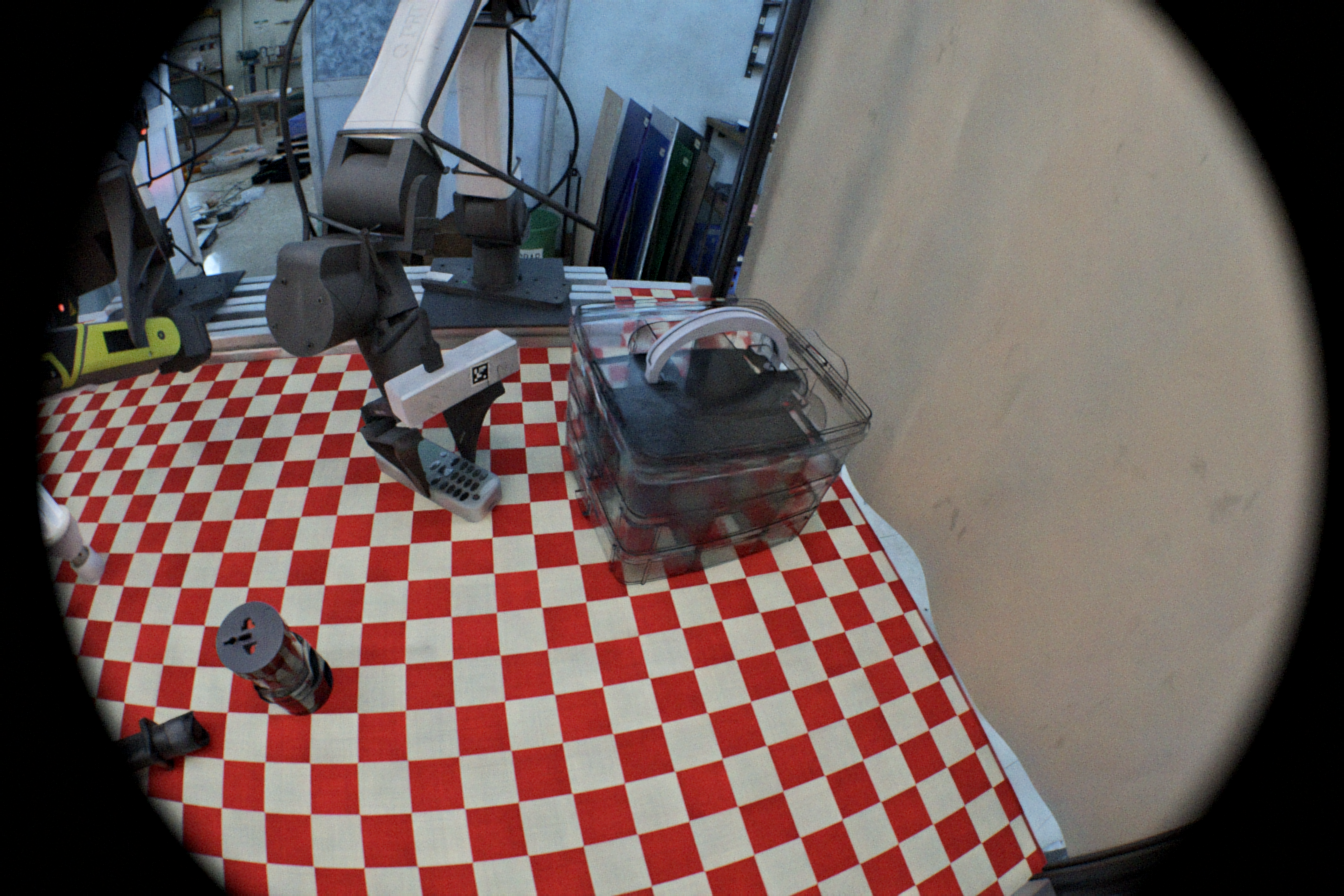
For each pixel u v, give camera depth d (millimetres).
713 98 2008
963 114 360
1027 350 351
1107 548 271
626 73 1841
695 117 2059
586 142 2026
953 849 278
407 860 221
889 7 411
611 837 264
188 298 474
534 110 2005
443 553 390
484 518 424
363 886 199
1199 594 210
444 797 258
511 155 451
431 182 307
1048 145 287
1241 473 185
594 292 683
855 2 447
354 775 249
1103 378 283
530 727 307
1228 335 185
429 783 262
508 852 243
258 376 481
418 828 238
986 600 372
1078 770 281
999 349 372
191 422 409
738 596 421
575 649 357
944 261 412
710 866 260
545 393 562
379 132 269
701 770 308
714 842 272
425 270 642
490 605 367
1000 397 382
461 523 415
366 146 289
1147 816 215
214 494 362
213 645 272
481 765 280
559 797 277
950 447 436
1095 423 285
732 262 777
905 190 438
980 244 367
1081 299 301
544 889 231
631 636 375
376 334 309
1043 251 318
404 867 217
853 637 410
